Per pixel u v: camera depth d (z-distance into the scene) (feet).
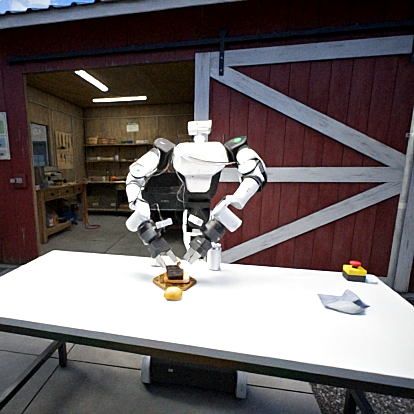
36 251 12.148
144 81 16.862
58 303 3.637
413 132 5.716
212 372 5.217
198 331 3.005
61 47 10.331
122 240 16.315
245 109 9.363
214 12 9.144
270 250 10.044
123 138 24.288
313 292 3.876
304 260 9.875
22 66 10.758
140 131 23.889
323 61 8.680
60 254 5.606
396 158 8.708
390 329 3.009
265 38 8.826
